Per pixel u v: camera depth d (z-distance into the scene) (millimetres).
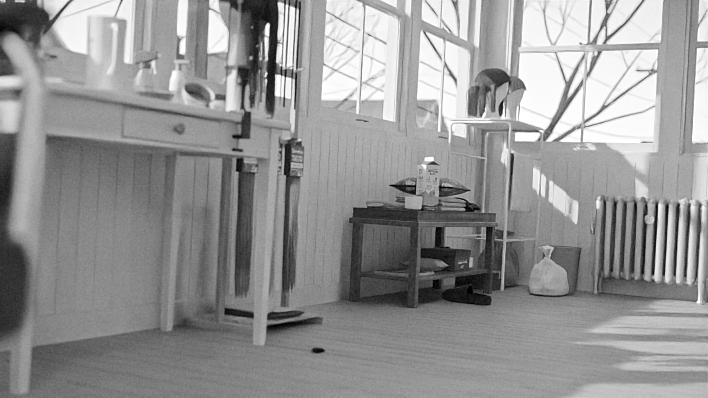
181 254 3380
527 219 5852
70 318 2898
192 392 2262
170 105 2504
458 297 4605
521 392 2472
